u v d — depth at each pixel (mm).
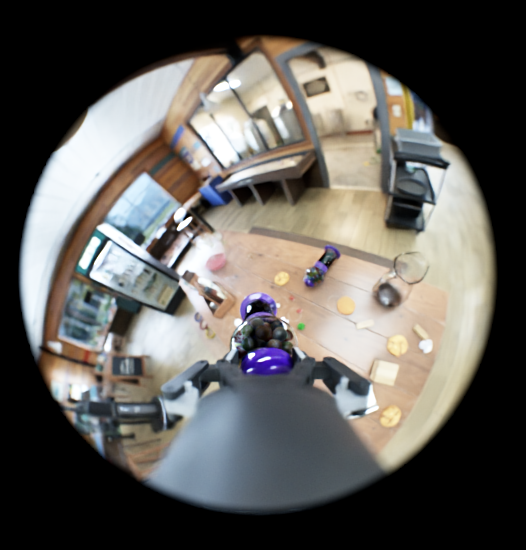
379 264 789
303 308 653
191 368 94
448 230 749
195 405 58
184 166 3656
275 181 2700
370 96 1444
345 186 1924
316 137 1400
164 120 1983
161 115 1677
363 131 2644
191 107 1544
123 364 1719
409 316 378
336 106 2376
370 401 307
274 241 985
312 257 765
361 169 1937
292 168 1537
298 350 141
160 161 3057
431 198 631
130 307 3542
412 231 1050
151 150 2695
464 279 520
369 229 1379
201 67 699
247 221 2794
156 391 1751
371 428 248
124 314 3726
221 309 836
